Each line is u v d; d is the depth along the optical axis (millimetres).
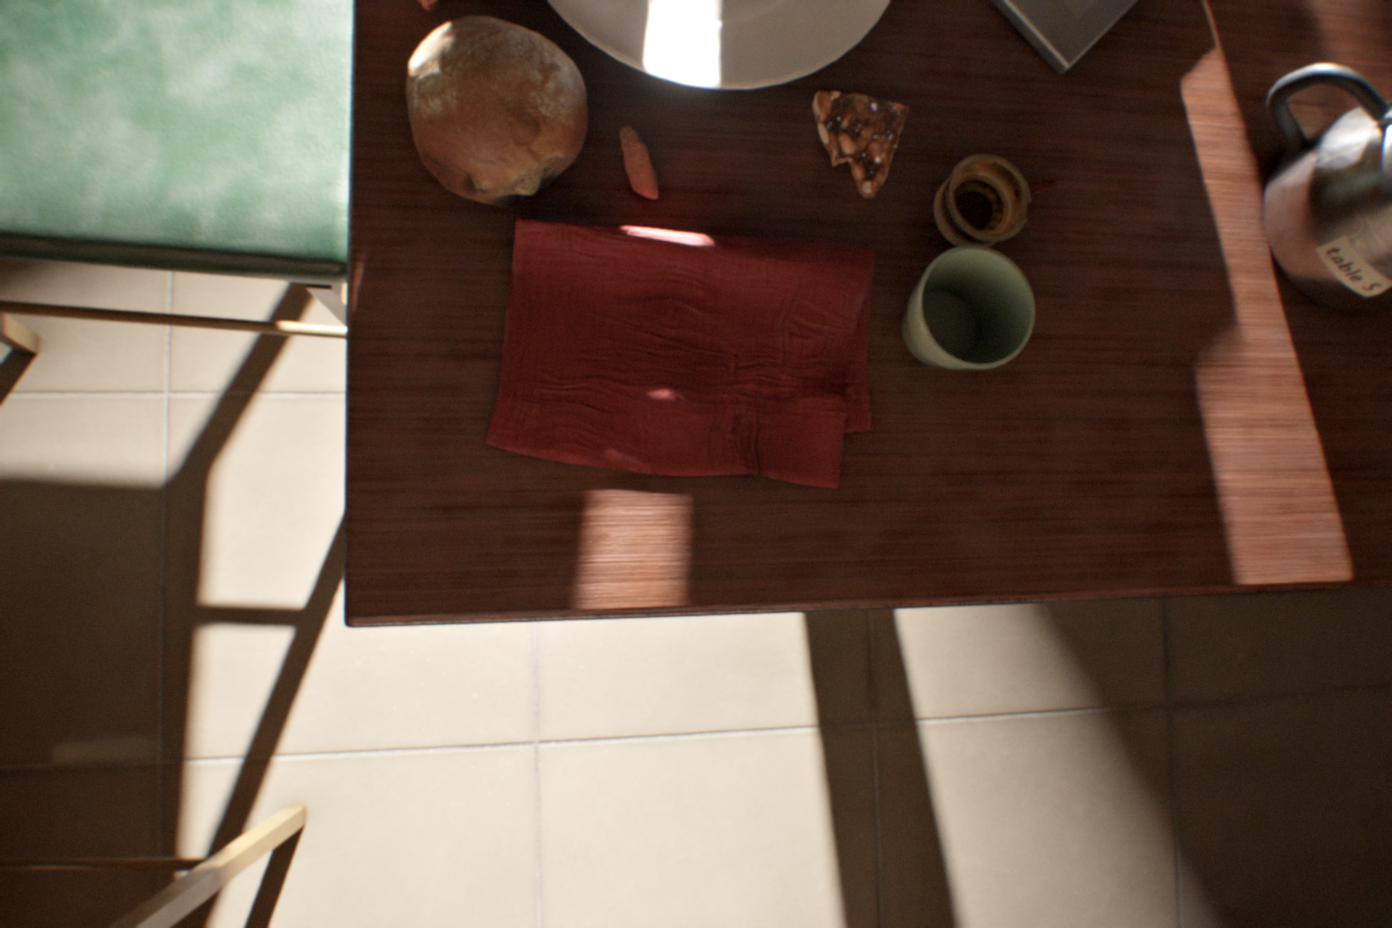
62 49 797
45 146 788
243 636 1206
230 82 820
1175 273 648
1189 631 1441
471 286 563
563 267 570
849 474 594
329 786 1208
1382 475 663
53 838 1146
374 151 560
